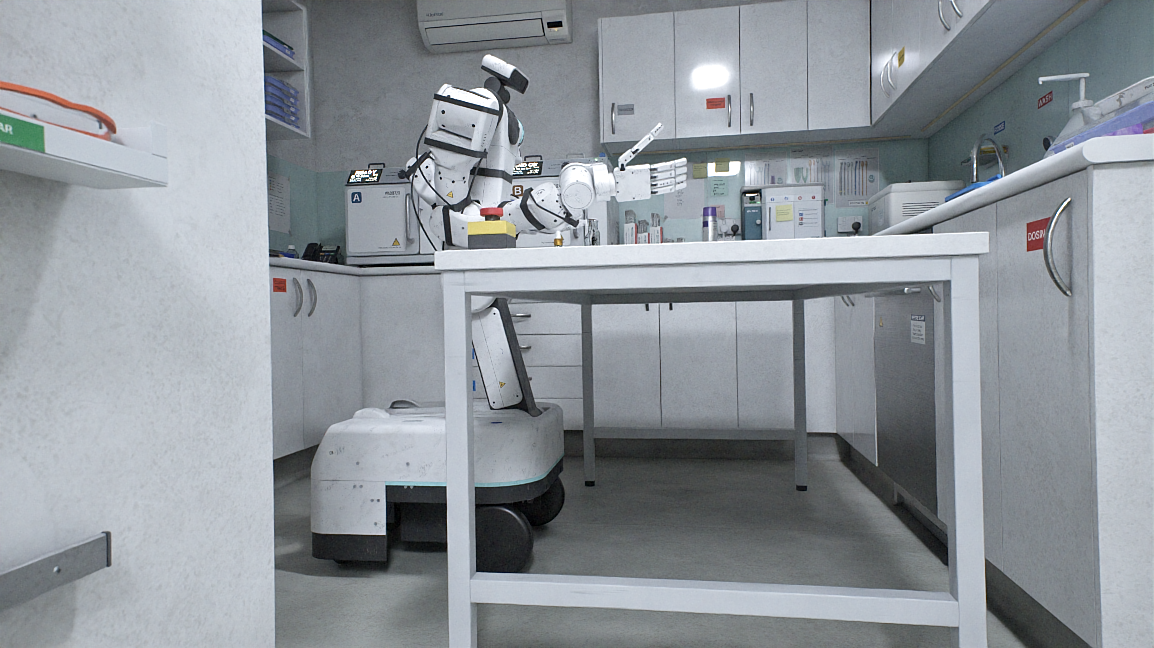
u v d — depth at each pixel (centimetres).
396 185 343.0
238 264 85.5
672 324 315.8
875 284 146.8
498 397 194.6
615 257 111.7
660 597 112.1
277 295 272.4
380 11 407.8
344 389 322.3
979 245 103.7
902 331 205.8
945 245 104.4
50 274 61.2
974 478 105.1
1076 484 113.7
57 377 61.7
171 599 74.3
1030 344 127.7
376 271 336.3
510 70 191.6
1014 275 133.5
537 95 393.4
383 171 348.5
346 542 180.2
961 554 105.4
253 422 87.9
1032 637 142.1
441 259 116.0
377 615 157.4
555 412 202.9
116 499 67.5
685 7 379.9
